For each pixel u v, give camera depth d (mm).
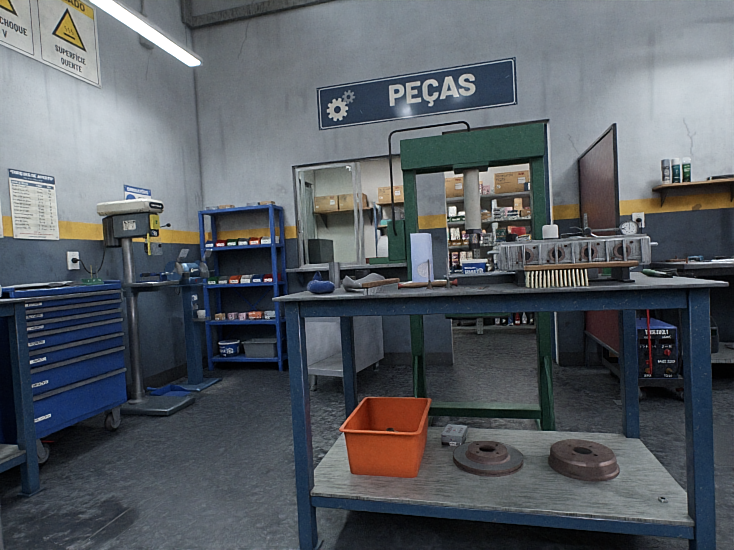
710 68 3440
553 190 3751
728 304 3485
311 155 4252
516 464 1582
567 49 3675
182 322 4163
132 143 3651
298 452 1507
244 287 4488
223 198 4498
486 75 3832
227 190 4483
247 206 4162
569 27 3663
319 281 1537
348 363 2070
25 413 2019
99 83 3348
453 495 1438
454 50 3891
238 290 4506
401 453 1563
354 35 4097
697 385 1212
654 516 1269
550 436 1856
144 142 3785
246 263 4470
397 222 2413
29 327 2247
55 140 2980
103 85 3389
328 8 4144
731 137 3428
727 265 2951
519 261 1397
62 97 3045
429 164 2328
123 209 3104
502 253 1408
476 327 5530
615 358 3400
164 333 3920
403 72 4006
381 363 4181
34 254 2804
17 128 2735
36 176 2835
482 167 2310
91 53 3289
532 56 3742
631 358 1783
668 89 3514
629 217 3623
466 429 1885
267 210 4308
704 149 3475
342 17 4116
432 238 4013
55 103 2992
